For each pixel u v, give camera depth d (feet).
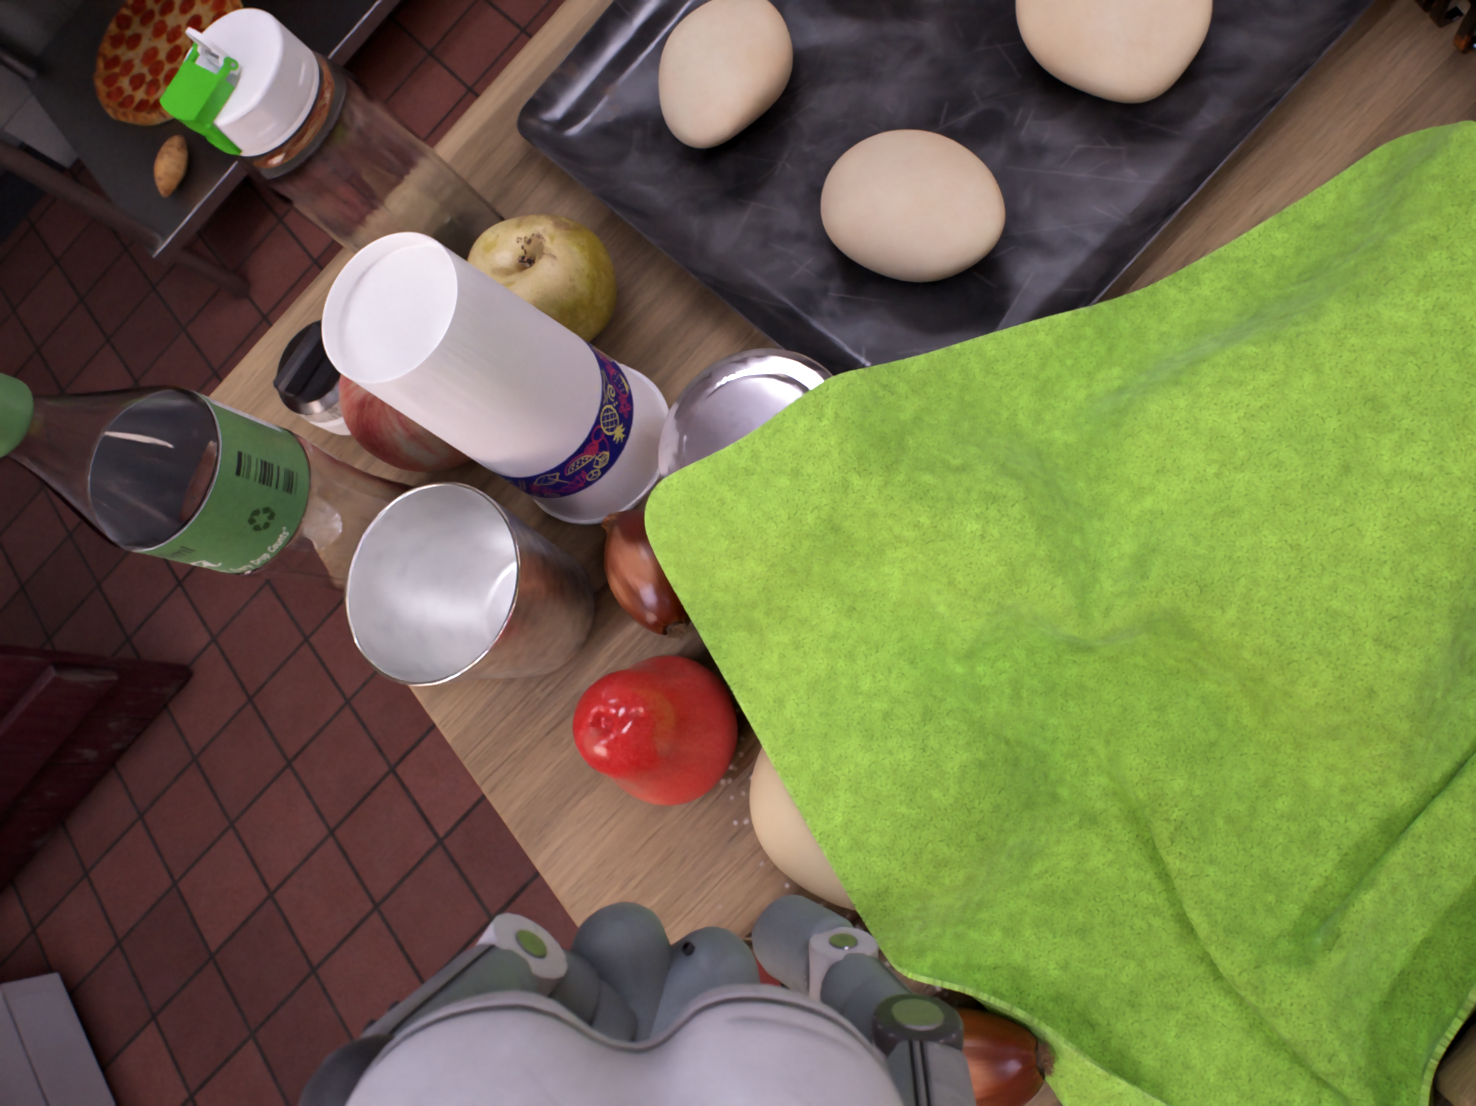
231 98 1.329
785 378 1.289
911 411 1.298
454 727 1.650
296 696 5.443
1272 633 1.156
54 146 7.082
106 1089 5.194
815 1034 0.400
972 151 1.553
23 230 7.260
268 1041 5.008
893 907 1.221
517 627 1.339
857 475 1.227
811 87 1.683
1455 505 1.112
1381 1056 1.116
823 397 1.253
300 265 6.198
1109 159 1.474
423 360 1.139
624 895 1.483
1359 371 1.176
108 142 6.083
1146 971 1.223
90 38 6.398
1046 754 1.291
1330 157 1.379
